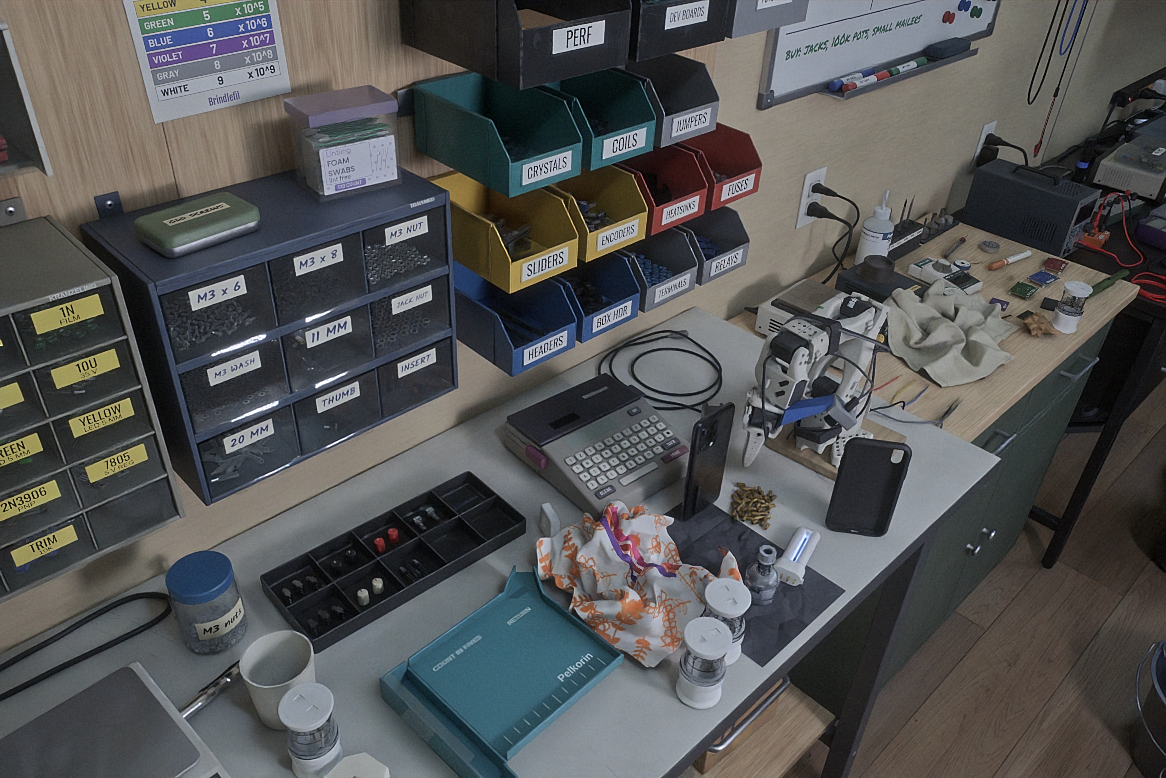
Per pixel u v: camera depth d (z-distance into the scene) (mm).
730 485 1253
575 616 1053
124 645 995
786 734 1728
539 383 1442
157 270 769
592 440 1244
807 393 1239
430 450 1290
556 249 1045
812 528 1190
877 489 1144
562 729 931
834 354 1116
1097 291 1870
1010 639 2206
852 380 1184
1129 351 2079
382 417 1009
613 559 1057
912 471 1294
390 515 1156
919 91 1913
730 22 1055
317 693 850
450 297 997
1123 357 2093
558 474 1209
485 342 1107
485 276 1047
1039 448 2031
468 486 1227
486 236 1016
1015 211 2116
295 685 881
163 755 816
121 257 785
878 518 1170
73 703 856
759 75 1491
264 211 872
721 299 1721
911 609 1839
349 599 1031
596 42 912
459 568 1098
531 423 1258
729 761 1677
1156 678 1844
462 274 1186
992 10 1963
